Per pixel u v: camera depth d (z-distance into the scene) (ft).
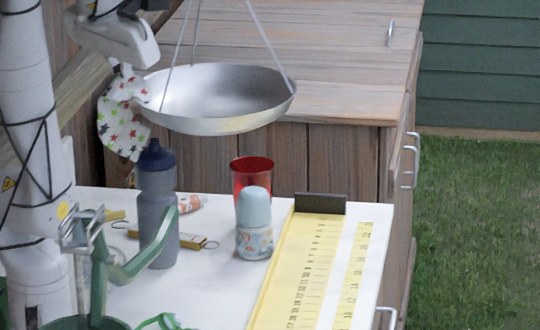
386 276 9.692
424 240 14.280
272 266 7.500
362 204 8.409
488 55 16.687
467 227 14.591
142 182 7.371
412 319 12.694
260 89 7.471
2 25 5.590
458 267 13.803
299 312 7.064
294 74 9.828
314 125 9.148
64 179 6.043
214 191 9.463
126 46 6.750
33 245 6.229
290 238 7.903
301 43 10.528
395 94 9.398
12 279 6.177
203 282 7.447
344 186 9.287
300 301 7.174
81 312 5.137
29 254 6.179
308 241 7.863
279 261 7.624
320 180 9.298
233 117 6.784
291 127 9.180
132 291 7.352
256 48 10.452
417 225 14.690
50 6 8.567
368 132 9.104
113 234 8.032
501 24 16.509
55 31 8.703
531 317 12.794
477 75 16.820
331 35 10.721
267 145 9.261
